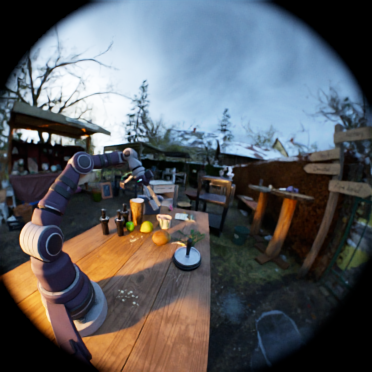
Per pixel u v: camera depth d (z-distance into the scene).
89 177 2.914
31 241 0.084
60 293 0.097
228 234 2.024
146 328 0.160
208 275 0.372
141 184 0.343
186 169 8.428
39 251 0.088
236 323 0.504
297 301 0.520
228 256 1.401
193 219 0.883
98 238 0.482
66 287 0.114
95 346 0.076
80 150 3.062
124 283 0.287
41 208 0.120
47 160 1.976
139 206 0.687
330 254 0.585
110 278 0.290
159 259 0.441
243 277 1.009
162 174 8.426
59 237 0.133
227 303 0.709
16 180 0.948
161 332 0.156
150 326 0.167
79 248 0.371
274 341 0.265
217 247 1.615
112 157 0.316
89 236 0.474
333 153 0.634
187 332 0.161
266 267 1.111
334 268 0.660
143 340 0.127
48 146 1.839
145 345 0.116
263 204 1.831
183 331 0.163
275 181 2.362
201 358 0.093
